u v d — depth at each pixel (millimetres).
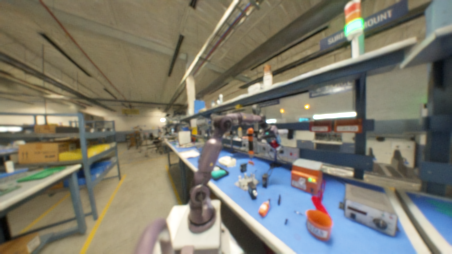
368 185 524
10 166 710
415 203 371
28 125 2059
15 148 1959
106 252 868
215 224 381
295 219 376
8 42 2660
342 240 286
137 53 3941
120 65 4562
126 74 5397
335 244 279
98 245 920
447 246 233
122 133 9662
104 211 1369
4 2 1368
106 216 1286
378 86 2209
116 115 9374
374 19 1258
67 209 1355
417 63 401
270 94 741
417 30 3141
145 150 5575
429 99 413
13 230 977
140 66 4774
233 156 1140
